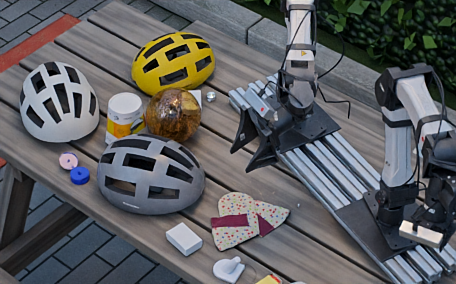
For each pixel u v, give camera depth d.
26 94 2.828
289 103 2.373
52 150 2.817
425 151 2.176
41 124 2.801
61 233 3.140
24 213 3.015
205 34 3.709
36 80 2.860
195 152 2.820
